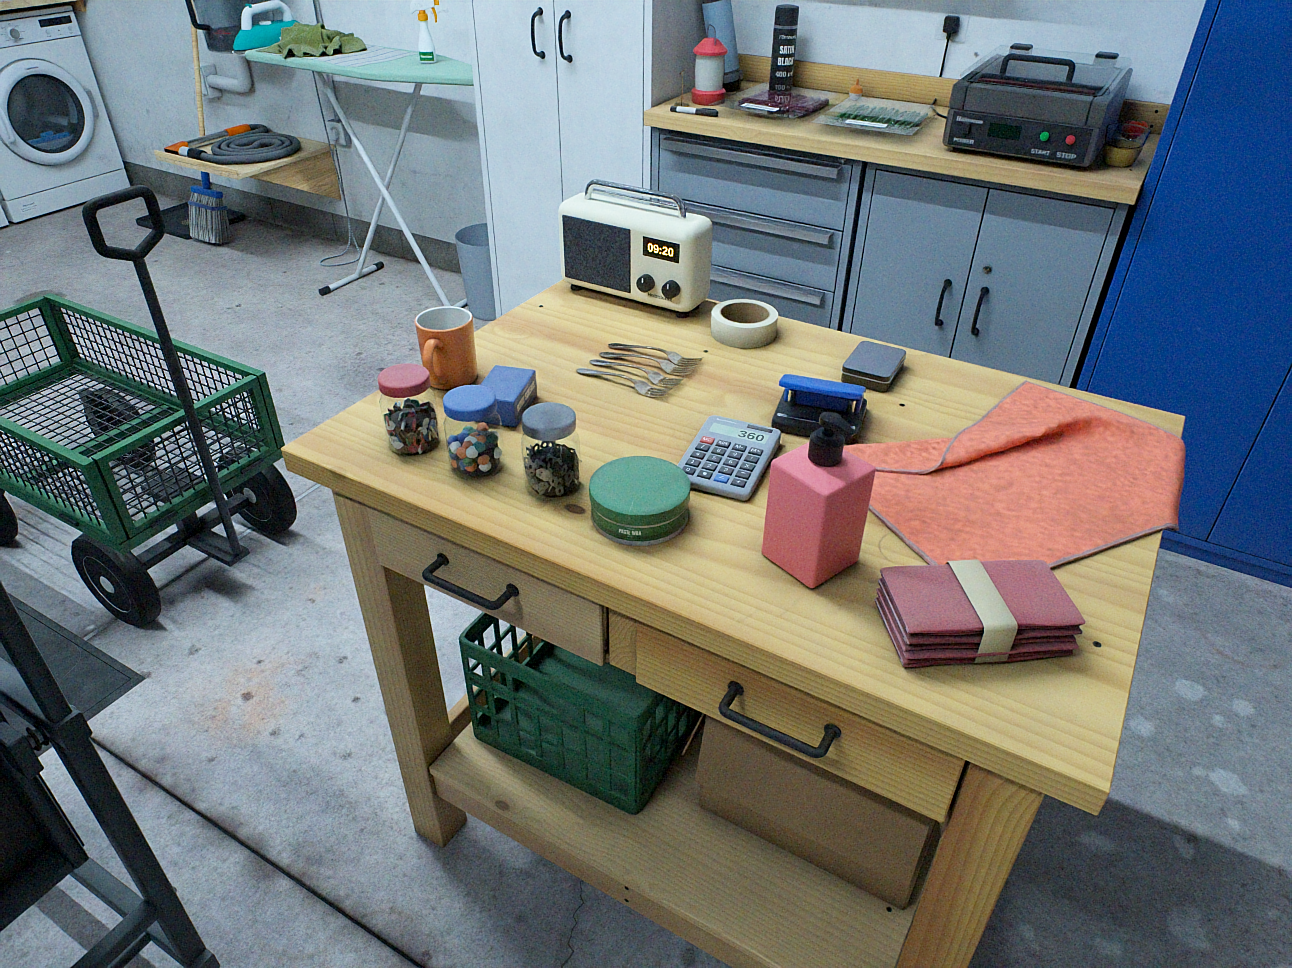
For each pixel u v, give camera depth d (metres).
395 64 2.974
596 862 1.369
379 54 3.102
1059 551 0.992
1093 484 1.097
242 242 4.054
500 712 1.593
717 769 1.335
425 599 1.354
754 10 2.620
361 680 1.970
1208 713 1.908
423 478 1.109
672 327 1.450
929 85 2.459
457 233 3.340
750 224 2.425
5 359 3.151
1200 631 2.105
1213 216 1.908
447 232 3.698
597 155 2.613
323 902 1.563
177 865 1.616
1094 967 1.479
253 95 3.876
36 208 4.255
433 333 1.226
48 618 2.119
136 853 1.169
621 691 1.633
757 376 1.321
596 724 1.572
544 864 1.622
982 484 1.096
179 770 1.780
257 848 1.644
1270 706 1.924
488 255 3.243
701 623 0.910
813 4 2.529
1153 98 2.234
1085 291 2.116
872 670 0.858
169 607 2.152
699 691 1.004
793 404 1.220
